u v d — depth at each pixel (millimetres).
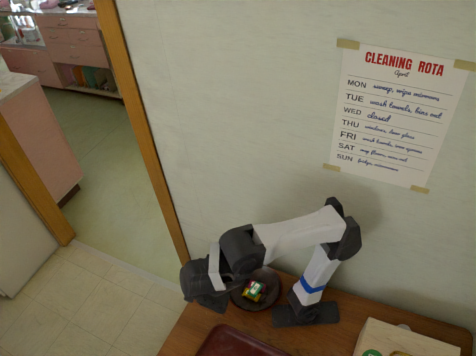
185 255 1383
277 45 627
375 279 995
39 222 1918
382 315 993
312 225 668
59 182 2248
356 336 955
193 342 972
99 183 2505
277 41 621
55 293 1868
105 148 2803
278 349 925
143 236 2137
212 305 725
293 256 1086
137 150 2755
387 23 518
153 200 2353
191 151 939
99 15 726
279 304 1045
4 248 1728
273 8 580
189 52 717
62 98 3483
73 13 2683
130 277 1931
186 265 625
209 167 954
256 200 969
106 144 2841
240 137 829
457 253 788
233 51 673
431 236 788
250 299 1052
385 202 778
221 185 987
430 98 569
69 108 3319
